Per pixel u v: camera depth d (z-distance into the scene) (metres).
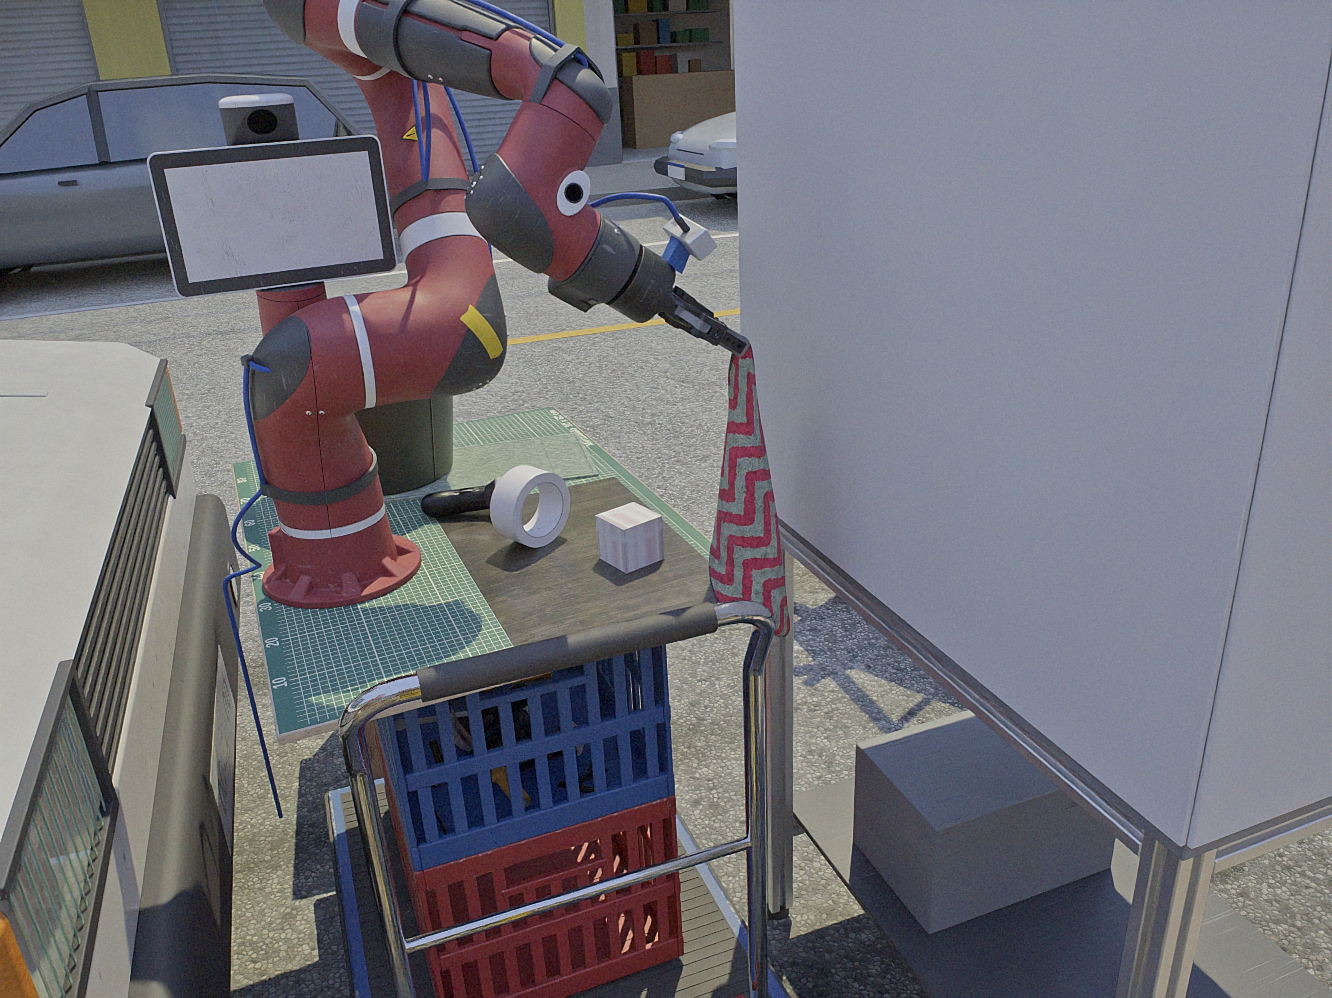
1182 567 0.796
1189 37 0.702
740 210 1.417
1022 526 0.971
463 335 1.242
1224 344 0.722
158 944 1.108
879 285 1.125
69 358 1.981
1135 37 0.744
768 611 1.106
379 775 2.204
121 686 1.280
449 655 1.217
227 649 1.899
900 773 1.571
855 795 1.680
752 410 1.222
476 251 1.289
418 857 1.322
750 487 1.229
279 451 1.270
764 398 1.456
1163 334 0.772
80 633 1.120
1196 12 0.693
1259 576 0.755
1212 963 1.457
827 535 1.351
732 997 1.503
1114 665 0.887
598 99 1.040
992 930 1.534
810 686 2.557
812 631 2.794
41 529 1.274
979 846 1.501
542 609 1.305
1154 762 0.862
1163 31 0.721
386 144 1.324
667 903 1.577
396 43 1.114
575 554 1.443
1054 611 0.949
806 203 1.242
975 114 0.925
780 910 1.872
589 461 1.759
